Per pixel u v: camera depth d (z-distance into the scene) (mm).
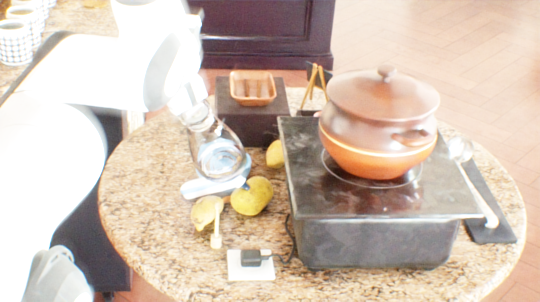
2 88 2063
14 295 697
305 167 1523
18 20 2171
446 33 4783
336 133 1444
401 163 1435
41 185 737
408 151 1426
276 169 1835
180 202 1704
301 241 1489
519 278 2887
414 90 1442
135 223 1634
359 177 1504
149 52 991
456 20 4967
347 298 1476
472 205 1446
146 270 1524
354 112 1399
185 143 1910
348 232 1456
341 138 1437
